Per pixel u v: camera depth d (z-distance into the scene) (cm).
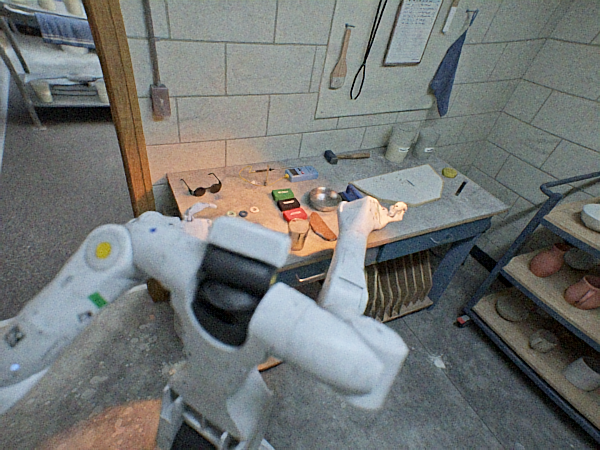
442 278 214.1
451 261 205.7
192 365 66.6
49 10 287.7
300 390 179.9
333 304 73.7
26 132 322.5
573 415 180.1
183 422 79.1
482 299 217.5
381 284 205.7
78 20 287.9
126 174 157.0
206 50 135.3
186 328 62.4
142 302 206.2
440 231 164.3
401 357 52.7
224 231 54.6
